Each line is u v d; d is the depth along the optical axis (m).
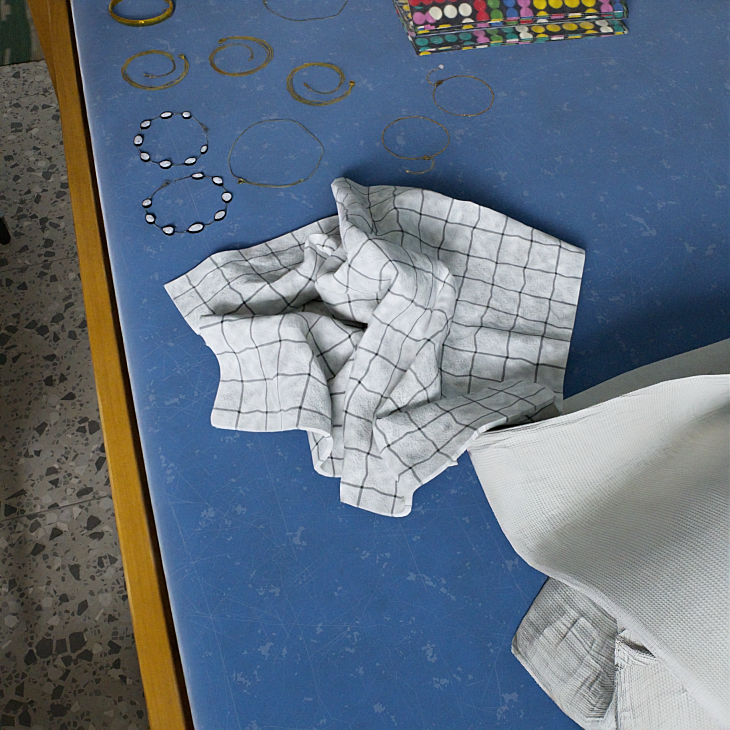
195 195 0.680
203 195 0.680
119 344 0.768
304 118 0.736
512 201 0.685
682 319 0.621
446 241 0.644
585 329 0.614
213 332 0.566
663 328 0.616
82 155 0.891
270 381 0.551
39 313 1.183
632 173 0.708
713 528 0.415
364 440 0.539
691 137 0.738
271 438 0.557
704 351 0.598
